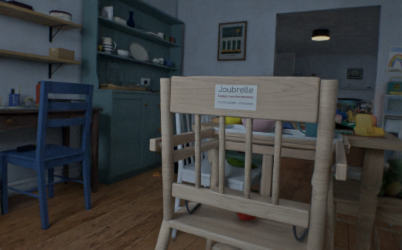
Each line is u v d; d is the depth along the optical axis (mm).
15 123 1719
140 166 2971
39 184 1651
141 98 2900
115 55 2821
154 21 3644
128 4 3152
